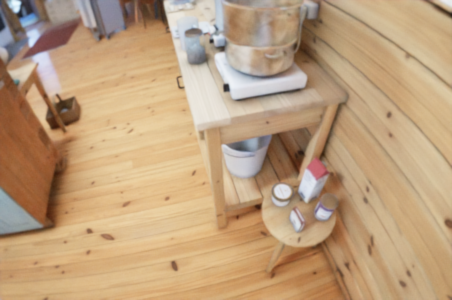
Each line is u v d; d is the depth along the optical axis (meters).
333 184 1.159
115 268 1.328
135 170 1.819
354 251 1.051
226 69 0.910
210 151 0.962
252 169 1.375
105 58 3.132
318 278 1.247
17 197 1.176
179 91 2.464
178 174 1.781
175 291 1.243
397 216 0.747
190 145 1.964
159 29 3.678
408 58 0.582
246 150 1.577
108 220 1.544
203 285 1.263
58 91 2.671
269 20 0.683
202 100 0.902
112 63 3.005
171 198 1.649
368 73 0.765
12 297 1.140
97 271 1.311
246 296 1.214
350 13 0.758
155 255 1.386
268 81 0.851
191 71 1.045
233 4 0.681
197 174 1.773
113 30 3.618
